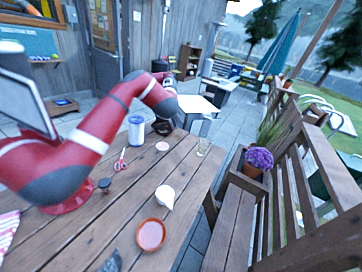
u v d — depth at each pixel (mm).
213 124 1453
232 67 7354
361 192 668
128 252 535
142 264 515
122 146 985
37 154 365
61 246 514
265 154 1206
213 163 1022
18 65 340
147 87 509
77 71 2612
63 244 519
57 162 351
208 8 5550
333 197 632
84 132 395
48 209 589
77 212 609
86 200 651
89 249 521
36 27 1956
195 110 1414
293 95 2218
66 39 2284
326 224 519
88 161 389
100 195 686
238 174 1330
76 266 480
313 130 1204
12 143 376
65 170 354
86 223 584
